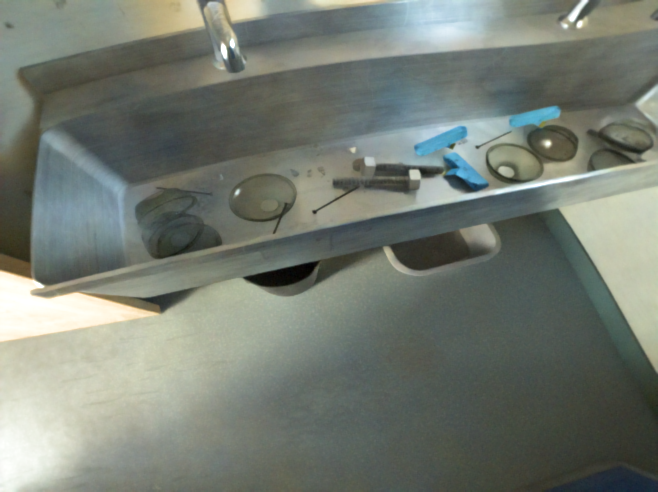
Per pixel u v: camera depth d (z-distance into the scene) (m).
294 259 0.472
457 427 0.994
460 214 0.424
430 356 1.086
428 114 0.585
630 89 0.607
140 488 0.937
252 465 0.966
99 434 1.003
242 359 1.098
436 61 0.465
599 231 1.021
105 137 0.465
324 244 0.421
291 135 0.568
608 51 0.497
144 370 1.087
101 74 0.437
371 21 0.454
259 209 0.557
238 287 1.190
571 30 0.473
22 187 0.647
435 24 0.478
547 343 1.084
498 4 0.456
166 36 0.407
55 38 0.375
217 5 0.317
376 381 1.061
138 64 0.439
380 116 0.567
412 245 1.229
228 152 0.572
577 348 1.072
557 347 1.077
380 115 0.565
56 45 0.384
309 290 1.181
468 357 1.079
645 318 0.935
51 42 0.379
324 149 0.601
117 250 0.514
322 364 1.087
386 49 0.450
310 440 0.995
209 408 1.038
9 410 1.031
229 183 0.579
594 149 0.598
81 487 0.937
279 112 0.510
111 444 0.990
